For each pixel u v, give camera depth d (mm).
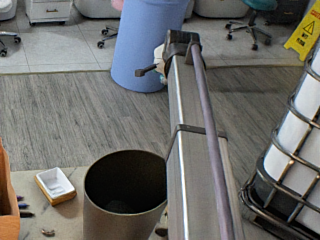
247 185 2311
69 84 3303
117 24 4183
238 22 4070
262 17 4493
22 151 2687
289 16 4222
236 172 2557
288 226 2082
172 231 539
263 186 2128
